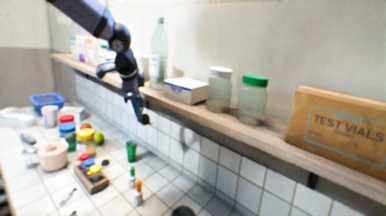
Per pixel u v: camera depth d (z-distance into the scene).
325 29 0.500
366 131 0.350
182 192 0.807
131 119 1.160
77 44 1.284
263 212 0.675
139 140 1.133
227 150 0.739
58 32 1.839
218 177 0.785
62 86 1.977
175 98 0.667
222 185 0.777
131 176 0.780
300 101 0.418
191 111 0.583
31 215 0.629
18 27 1.790
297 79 0.558
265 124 0.550
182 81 0.710
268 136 0.473
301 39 0.538
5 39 1.735
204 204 0.759
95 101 1.467
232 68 0.690
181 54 0.840
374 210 0.485
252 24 0.622
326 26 0.497
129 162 0.950
